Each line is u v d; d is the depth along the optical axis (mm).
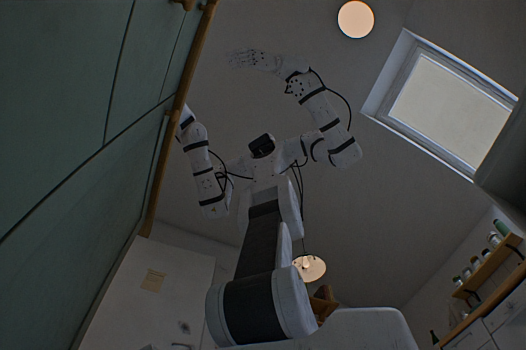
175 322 1850
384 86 2232
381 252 2561
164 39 458
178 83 706
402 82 2206
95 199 435
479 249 2004
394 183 2335
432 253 2356
